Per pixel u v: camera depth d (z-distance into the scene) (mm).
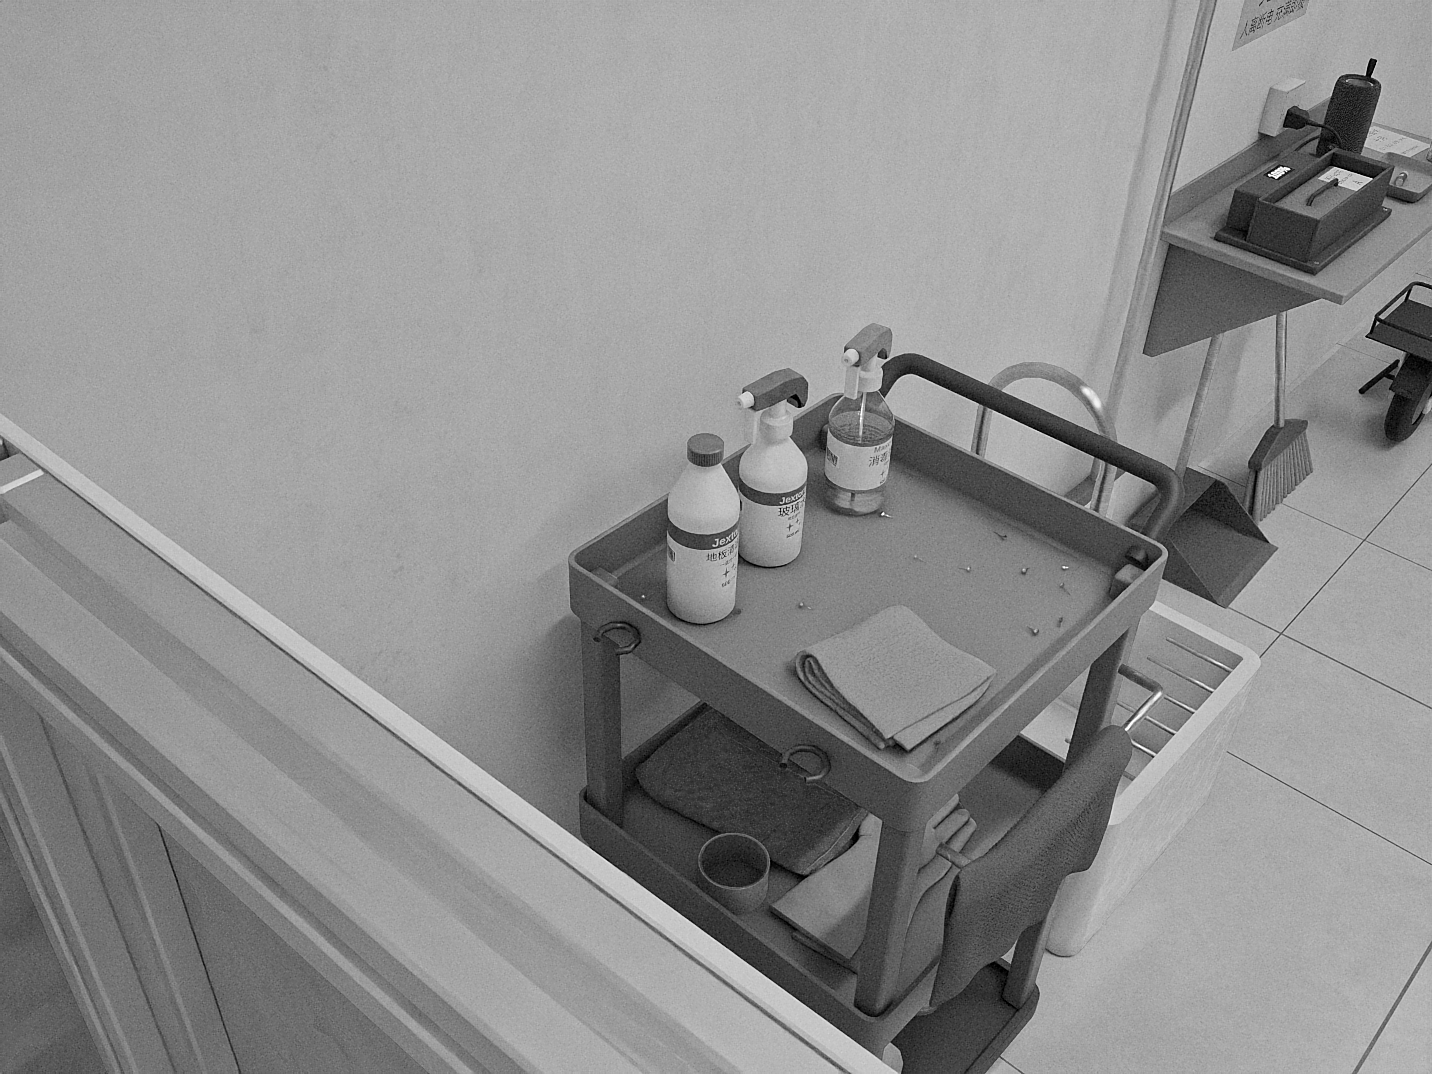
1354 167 2491
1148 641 2374
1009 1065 2022
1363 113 2604
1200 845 2355
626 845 1616
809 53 1504
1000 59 1804
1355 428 3396
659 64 1339
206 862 342
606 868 301
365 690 341
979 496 1623
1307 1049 2054
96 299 1010
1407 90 3218
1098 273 2338
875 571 1527
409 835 314
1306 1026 2085
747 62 1434
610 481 1572
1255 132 2601
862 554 1550
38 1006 550
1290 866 2325
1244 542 3016
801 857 1650
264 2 1006
